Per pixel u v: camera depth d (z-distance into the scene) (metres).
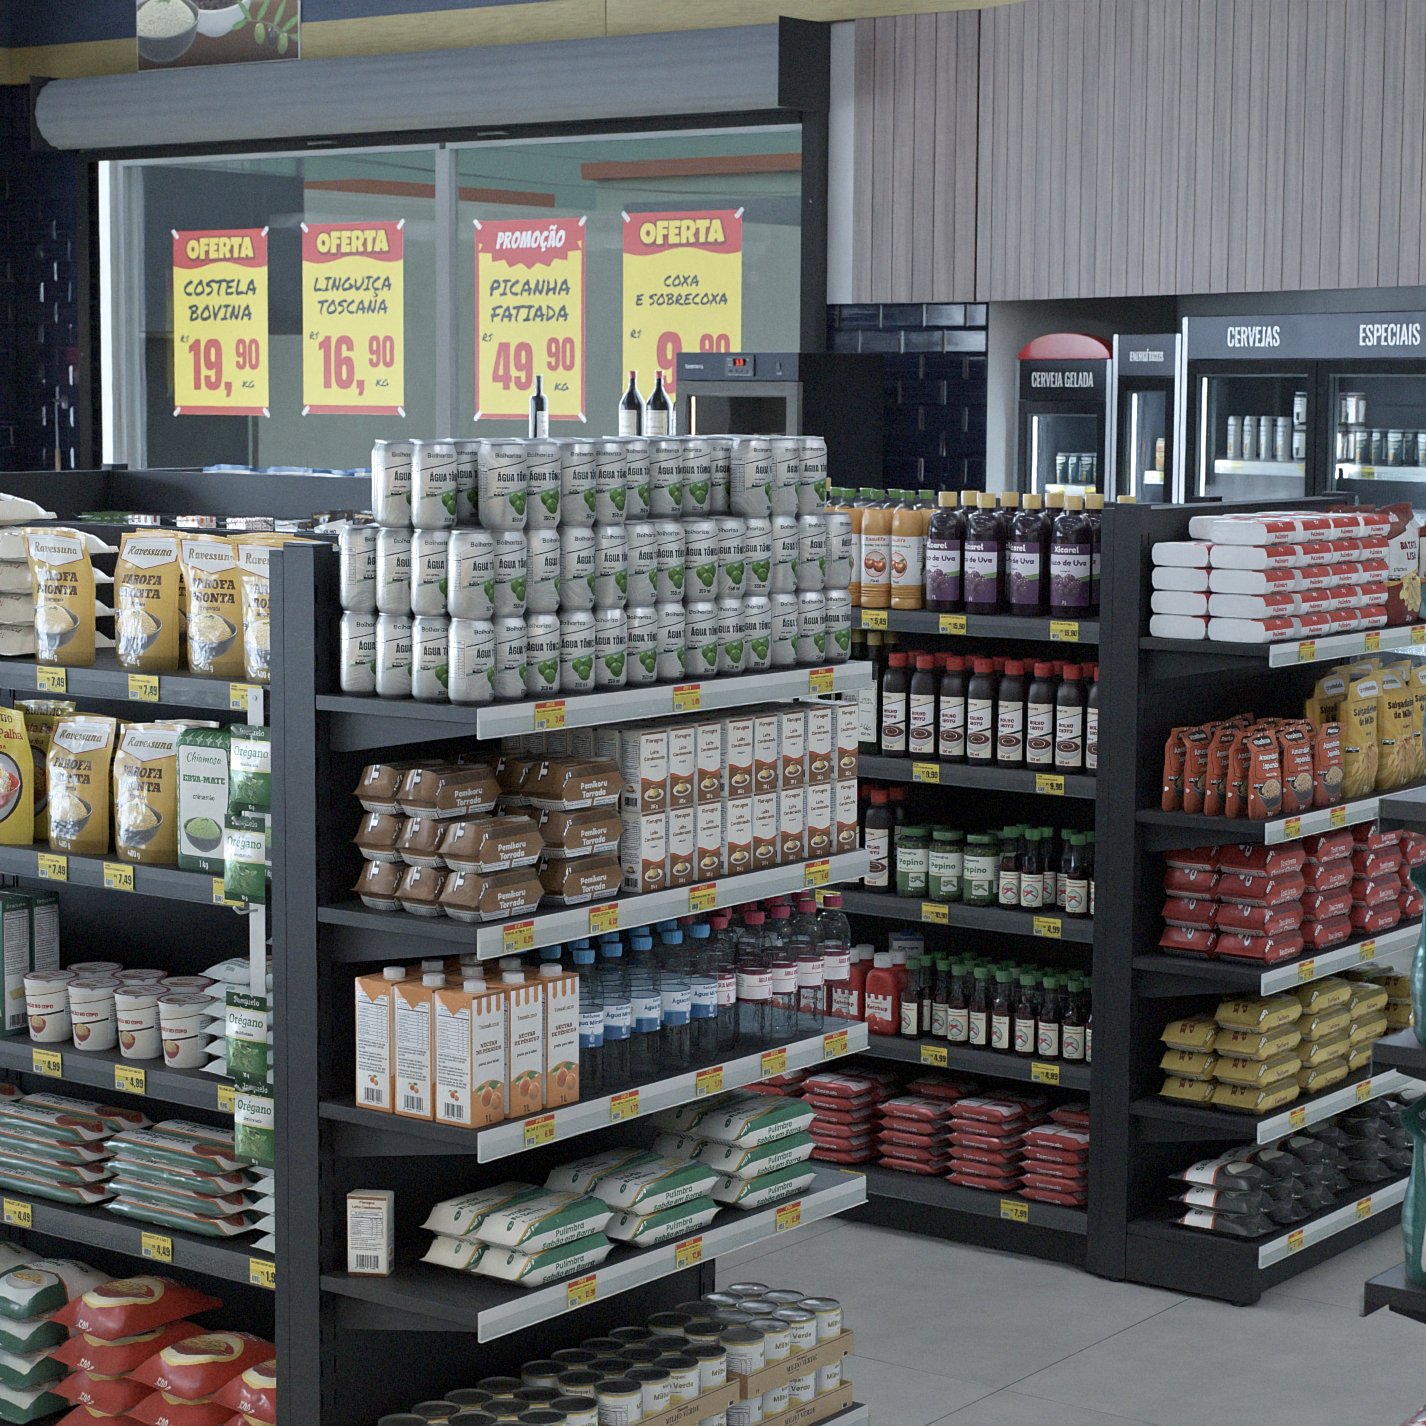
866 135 12.165
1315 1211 6.465
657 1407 4.794
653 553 4.637
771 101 12.196
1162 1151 6.481
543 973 4.538
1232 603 6.126
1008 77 11.683
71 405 15.104
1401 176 9.841
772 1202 5.015
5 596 5.073
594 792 4.565
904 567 6.657
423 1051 4.446
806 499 4.972
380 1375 4.722
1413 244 9.803
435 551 4.366
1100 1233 6.407
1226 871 6.248
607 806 4.611
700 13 12.602
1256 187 10.455
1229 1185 6.239
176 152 14.393
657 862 4.693
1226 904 6.254
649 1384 4.786
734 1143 4.952
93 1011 4.978
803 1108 5.067
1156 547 6.219
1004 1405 5.622
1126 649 6.259
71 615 4.923
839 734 5.061
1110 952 6.338
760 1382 4.997
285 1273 4.634
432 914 4.448
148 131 14.231
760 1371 4.995
